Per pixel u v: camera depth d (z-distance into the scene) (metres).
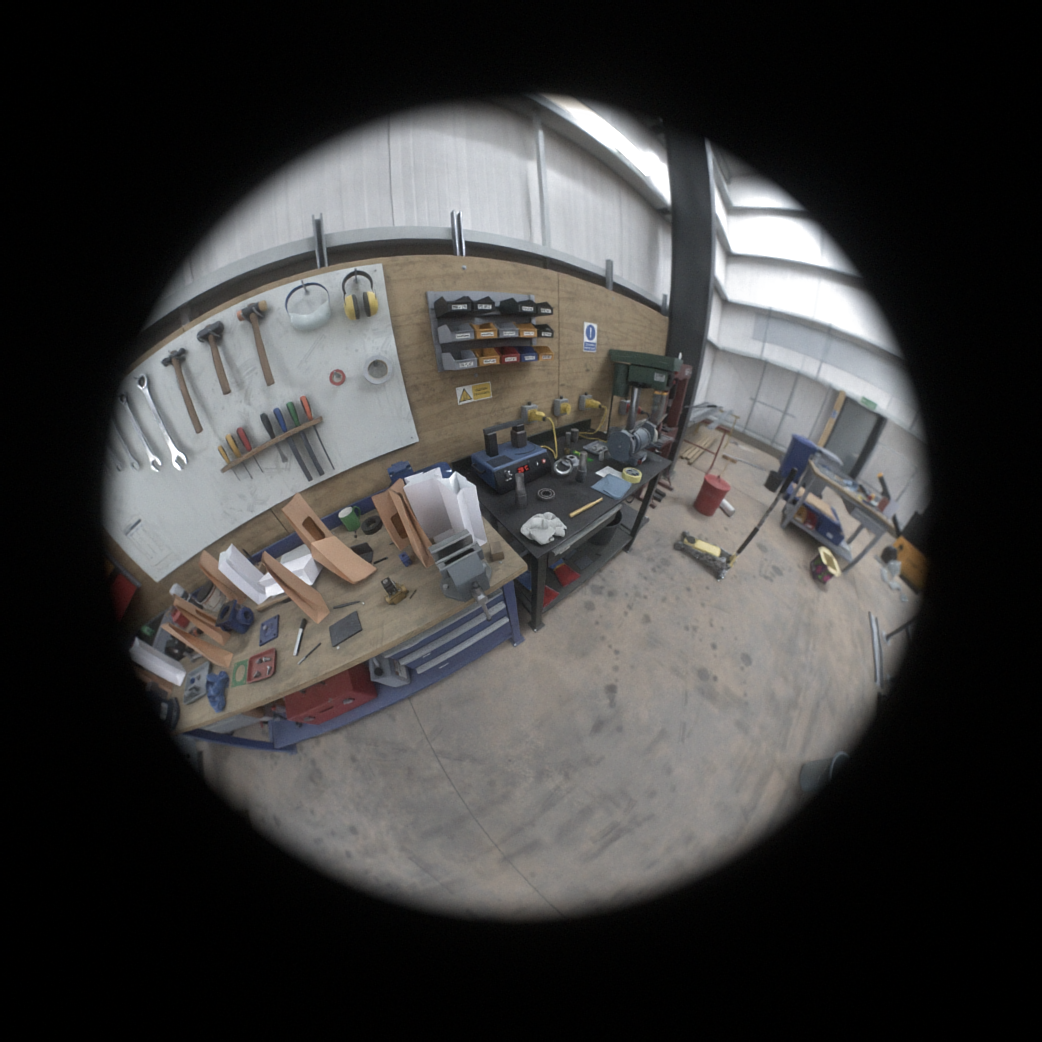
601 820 0.428
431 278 0.619
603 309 1.168
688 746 0.629
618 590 1.532
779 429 3.051
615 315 1.250
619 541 1.683
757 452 3.508
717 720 0.682
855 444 1.507
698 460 3.104
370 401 0.758
